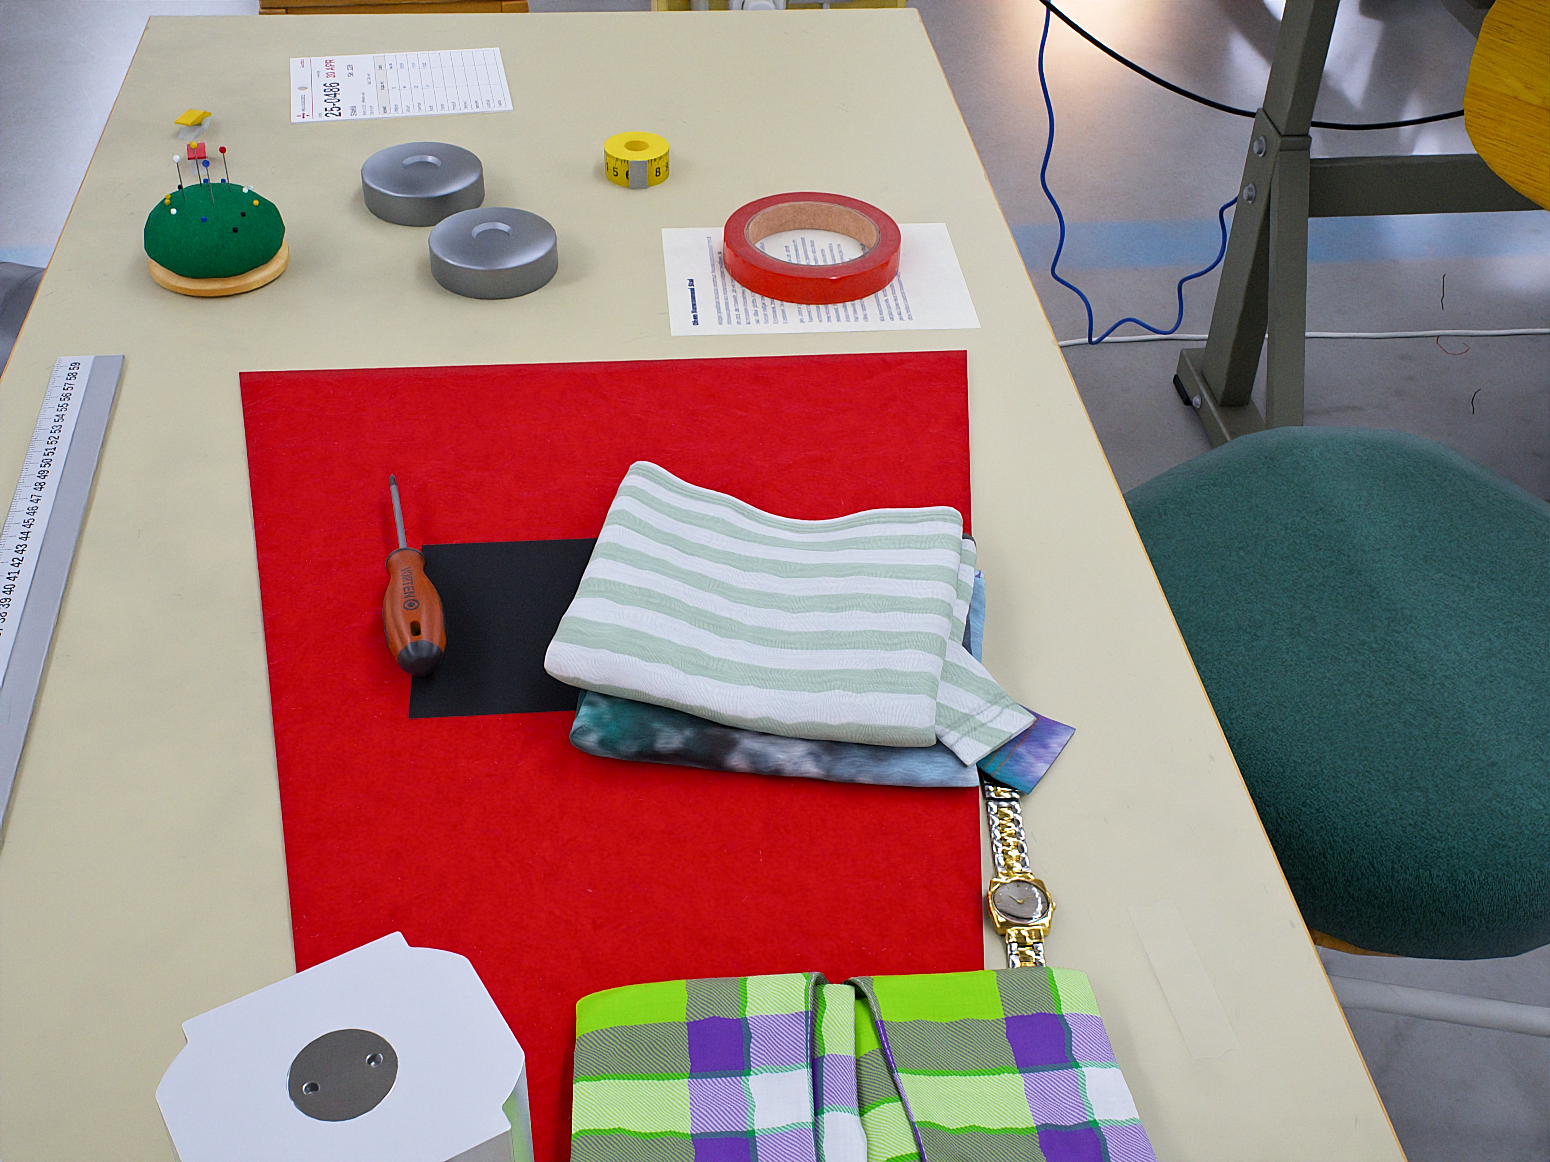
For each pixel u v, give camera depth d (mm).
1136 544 881
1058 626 832
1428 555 1247
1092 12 3435
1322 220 2807
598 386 974
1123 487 2247
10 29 3232
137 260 1069
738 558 821
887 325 1035
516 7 2304
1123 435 2336
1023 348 1020
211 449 923
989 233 1124
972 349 1017
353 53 1308
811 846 719
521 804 733
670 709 755
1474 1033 1617
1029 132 3026
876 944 681
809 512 891
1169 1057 648
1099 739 774
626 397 966
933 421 956
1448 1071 1585
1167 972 678
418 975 434
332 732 762
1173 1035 656
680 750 741
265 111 1229
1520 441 2347
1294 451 1333
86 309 1025
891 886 704
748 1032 632
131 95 1242
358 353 997
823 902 697
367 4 2273
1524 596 1214
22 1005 654
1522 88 1212
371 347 1002
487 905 691
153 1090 627
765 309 1045
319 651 802
